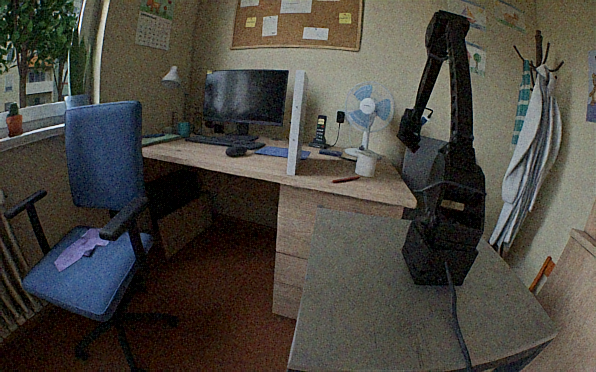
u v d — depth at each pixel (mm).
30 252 481
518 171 724
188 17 1225
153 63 1098
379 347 181
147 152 806
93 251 546
